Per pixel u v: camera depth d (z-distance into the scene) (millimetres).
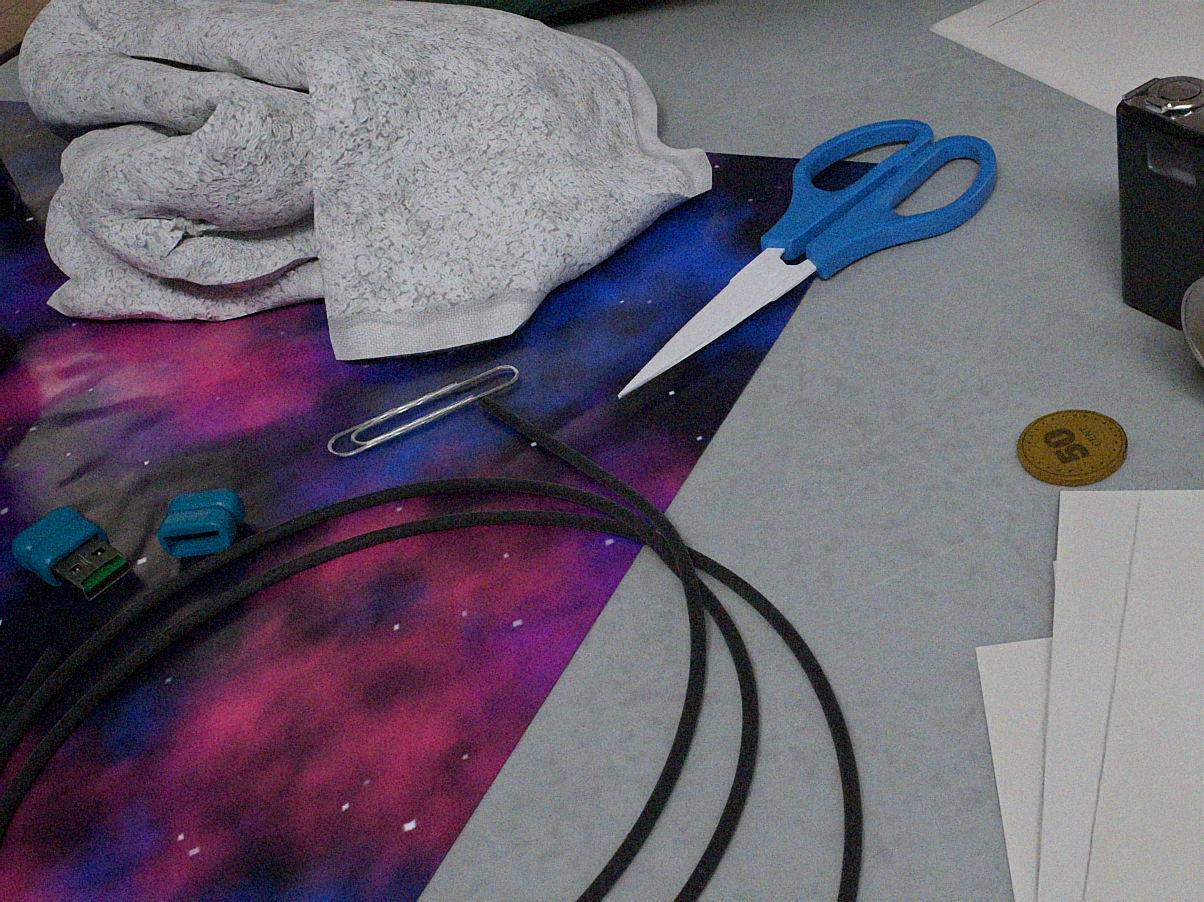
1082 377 367
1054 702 288
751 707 297
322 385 404
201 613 337
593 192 419
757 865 273
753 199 449
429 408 390
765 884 269
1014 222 423
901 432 360
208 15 435
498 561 342
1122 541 319
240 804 298
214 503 356
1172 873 256
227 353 422
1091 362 371
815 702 300
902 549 330
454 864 281
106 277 431
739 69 518
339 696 317
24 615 349
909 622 313
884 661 306
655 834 281
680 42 541
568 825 285
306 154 400
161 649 333
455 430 381
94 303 431
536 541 346
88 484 384
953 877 266
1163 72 467
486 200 412
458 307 405
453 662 320
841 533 336
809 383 379
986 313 392
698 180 446
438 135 411
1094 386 364
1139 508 326
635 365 393
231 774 304
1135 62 474
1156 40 483
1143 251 369
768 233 418
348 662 324
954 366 377
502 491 361
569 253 414
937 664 303
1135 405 356
